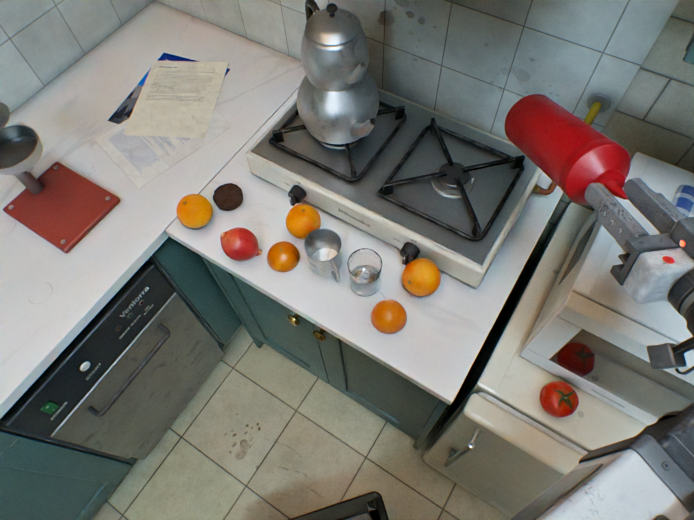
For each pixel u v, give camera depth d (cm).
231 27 139.0
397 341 93.9
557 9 85.1
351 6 109.5
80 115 127.1
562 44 89.4
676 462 31.4
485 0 91.1
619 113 94.6
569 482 33.8
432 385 89.5
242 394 181.3
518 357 97.4
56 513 133.4
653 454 30.8
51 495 127.4
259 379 183.8
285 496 164.2
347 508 140.6
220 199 108.9
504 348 98.4
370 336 94.6
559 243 109.4
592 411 91.8
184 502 164.6
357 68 82.8
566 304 73.8
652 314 72.2
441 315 96.0
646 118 92.3
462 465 131.8
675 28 78.0
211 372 185.9
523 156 98.8
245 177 114.8
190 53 137.0
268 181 111.6
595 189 53.8
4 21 117.0
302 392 180.7
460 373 90.4
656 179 83.9
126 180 116.0
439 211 97.4
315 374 166.0
